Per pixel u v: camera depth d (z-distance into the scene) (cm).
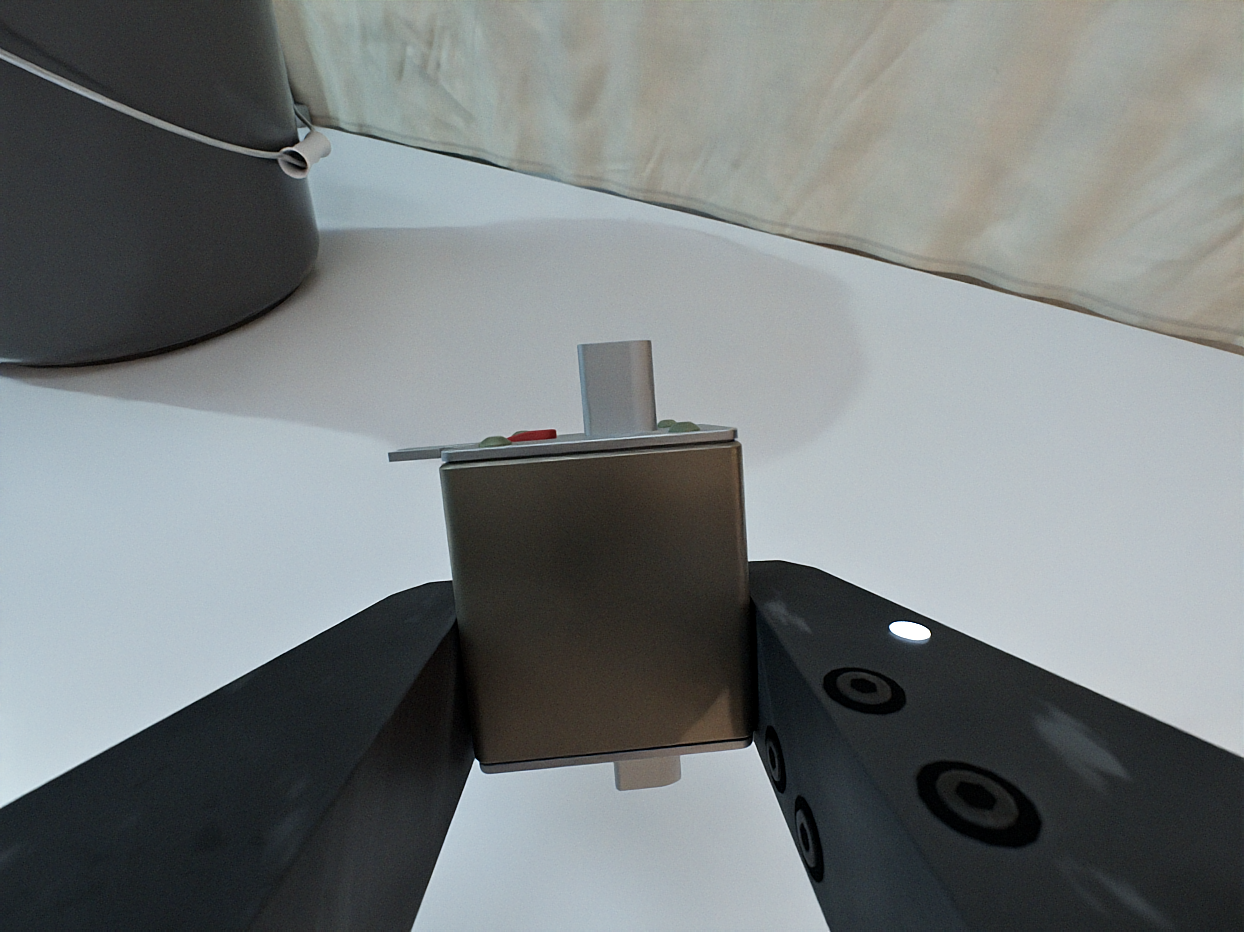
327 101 72.4
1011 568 22.9
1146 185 37.0
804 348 35.7
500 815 15.3
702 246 48.0
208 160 26.6
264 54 28.4
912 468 27.4
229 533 22.1
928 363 35.2
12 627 18.5
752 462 27.1
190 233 27.5
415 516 23.3
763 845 15.1
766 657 7.1
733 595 7.3
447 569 21.4
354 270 40.8
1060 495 26.5
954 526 24.6
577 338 35.1
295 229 34.1
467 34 56.0
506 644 7.2
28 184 21.9
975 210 42.9
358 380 30.4
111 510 22.6
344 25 62.8
